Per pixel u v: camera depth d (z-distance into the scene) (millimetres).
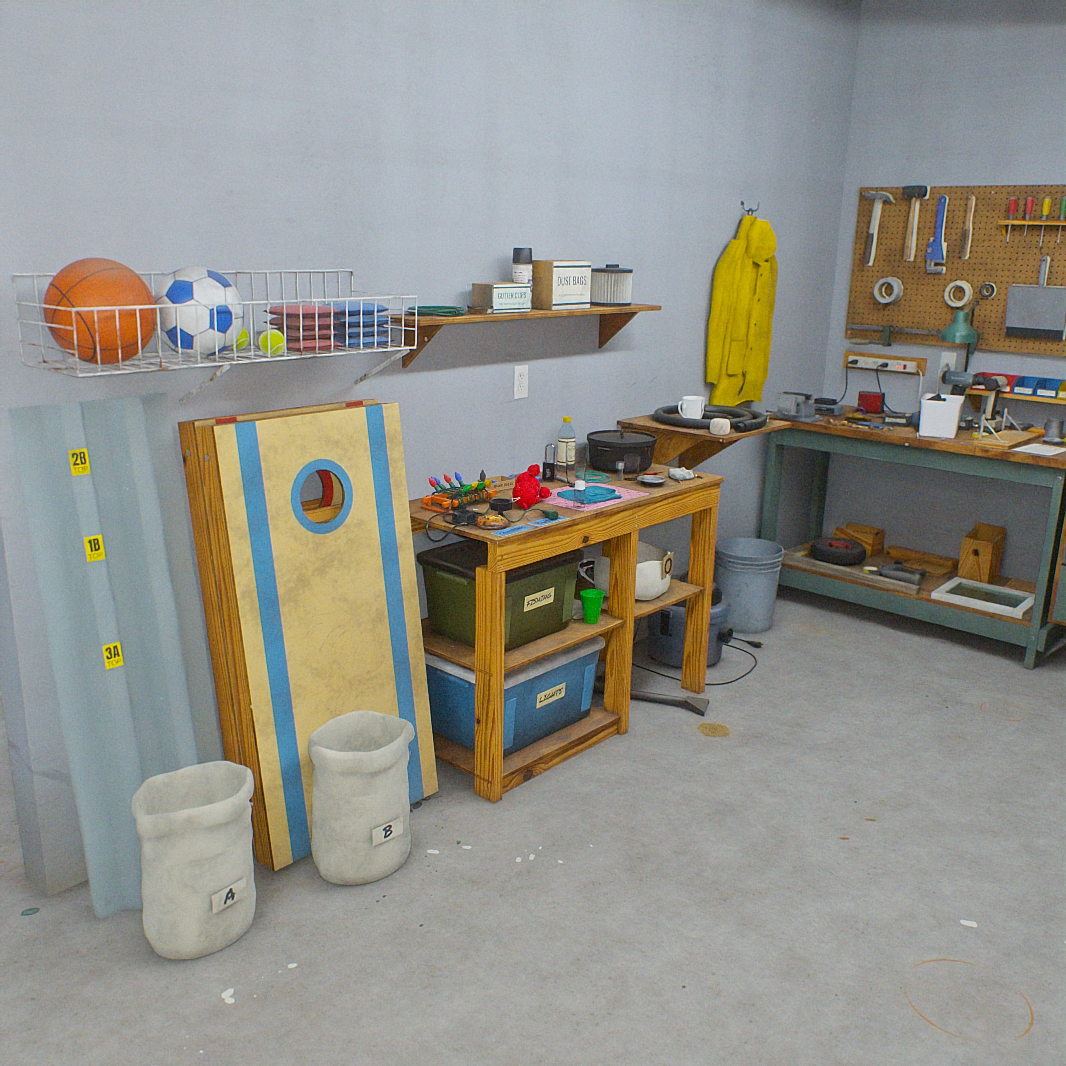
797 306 5071
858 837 3147
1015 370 4795
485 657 3182
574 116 3662
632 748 3663
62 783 2751
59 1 2360
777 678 4271
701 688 4106
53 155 2417
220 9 2640
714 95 4236
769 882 2918
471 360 3535
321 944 2626
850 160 5116
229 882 2561
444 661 3434
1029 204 4551
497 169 3445
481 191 3413
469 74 3277
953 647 4637
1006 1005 2466
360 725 2981
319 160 2941
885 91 4941
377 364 3241
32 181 2395
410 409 3378
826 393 5436
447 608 3387
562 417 3945
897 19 4841
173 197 2650
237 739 2896
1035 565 4903
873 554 5252
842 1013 2429
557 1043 2321
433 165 3245
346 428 2969
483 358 3574
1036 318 4635
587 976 2533
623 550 3581
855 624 4890
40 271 2448
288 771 2909
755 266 4525
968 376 4671
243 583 2761
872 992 2499
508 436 3746
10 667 2645
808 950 2642
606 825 3182
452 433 3538
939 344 4975
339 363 3134
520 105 3463
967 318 4441
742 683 4216
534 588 3342
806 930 2718
